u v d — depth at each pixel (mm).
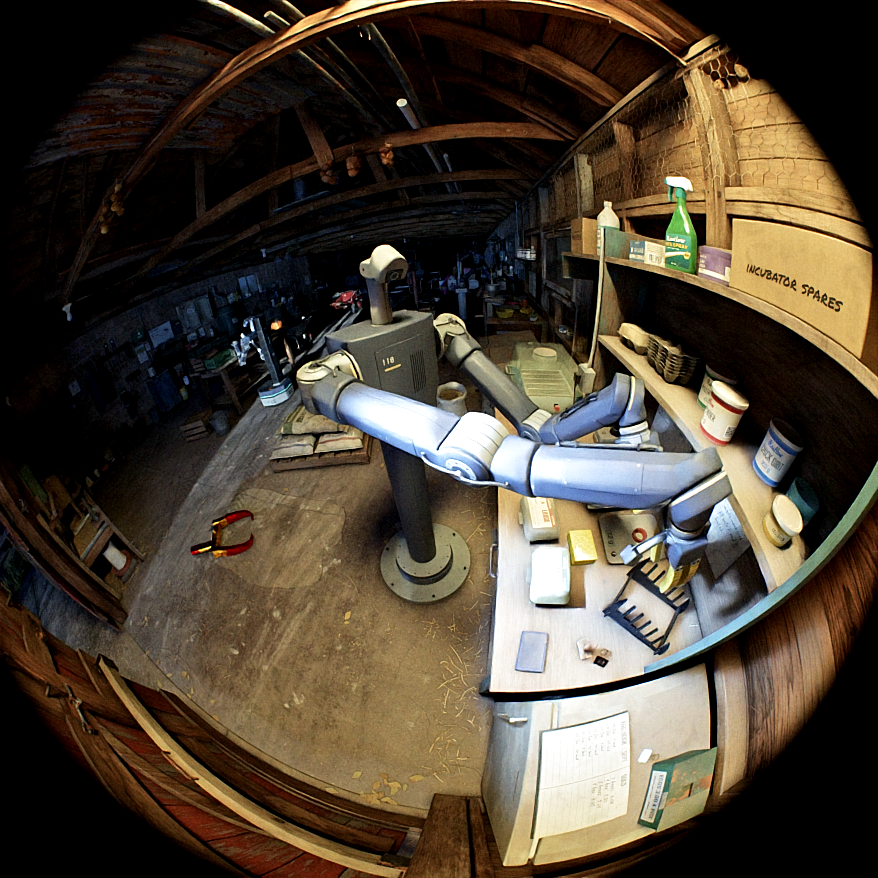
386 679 992
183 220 2455
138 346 3318
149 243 1314
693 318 517
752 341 300
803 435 165
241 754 441
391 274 621
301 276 8554
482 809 349
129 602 1076
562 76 419
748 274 181
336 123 2384
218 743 431
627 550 300
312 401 631
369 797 434
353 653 1110
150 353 3645
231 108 419
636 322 792
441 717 812
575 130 825
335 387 585
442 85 974
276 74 332
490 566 759
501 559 694
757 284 167
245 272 5971
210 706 687
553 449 369
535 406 811
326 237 5636
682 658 243
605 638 446
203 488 2232
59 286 613
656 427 773
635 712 262
